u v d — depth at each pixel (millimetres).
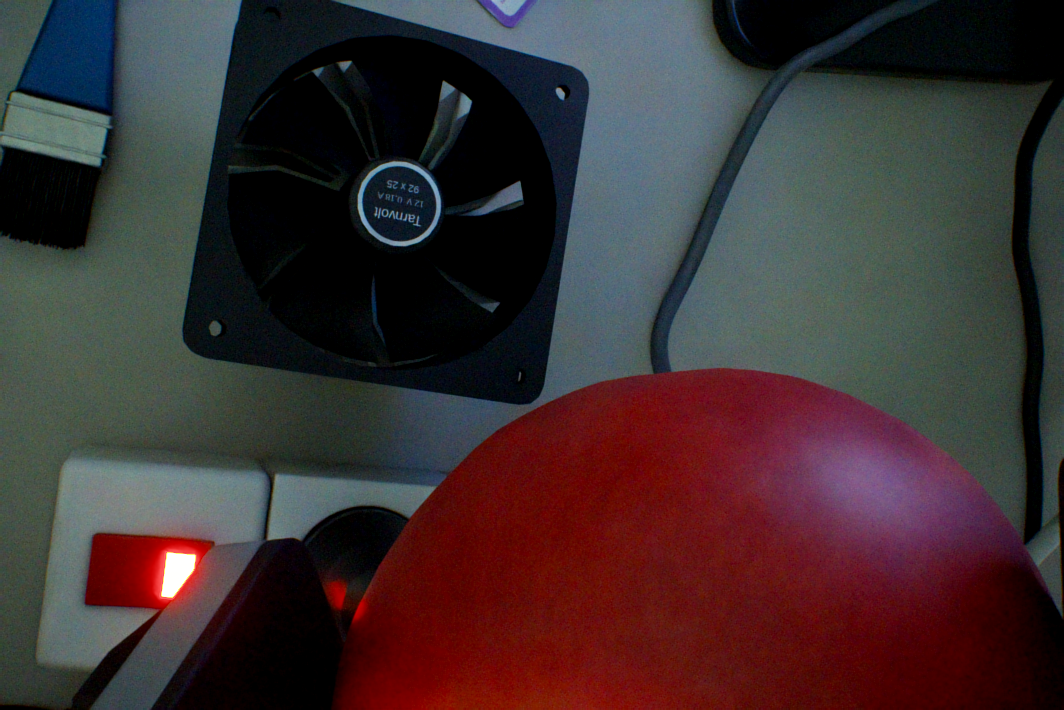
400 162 261
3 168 277
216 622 77
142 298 297
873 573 67
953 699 64
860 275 383
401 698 71
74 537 255
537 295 273
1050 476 415
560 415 83
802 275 374
